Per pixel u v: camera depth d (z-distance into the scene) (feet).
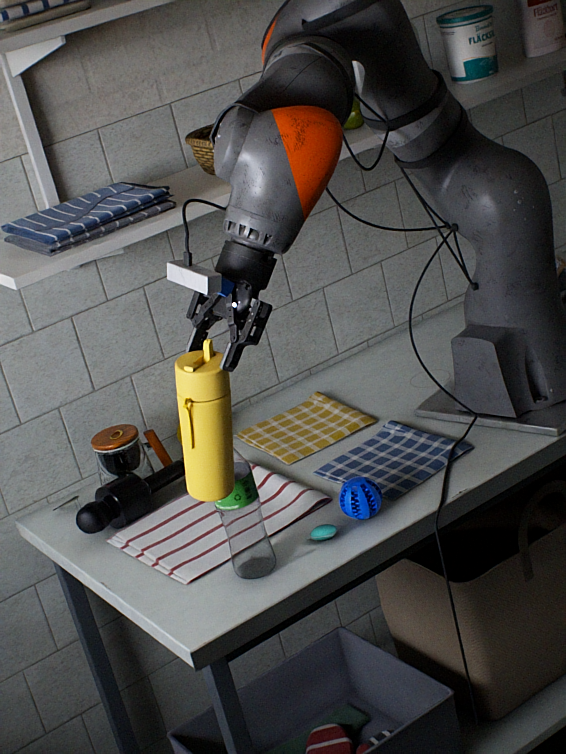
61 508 7.728
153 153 7.750
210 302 5.812
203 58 7.820
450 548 9.331
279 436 7.925
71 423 7.818
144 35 7.576
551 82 9.410
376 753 7.700
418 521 6.658
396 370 8.476
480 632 8.170
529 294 7.239
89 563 7.032
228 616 6.240
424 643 8.705
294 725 8.830
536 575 8.347
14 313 7.468
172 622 6.304
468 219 7.100
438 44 8.767
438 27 8.738
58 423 7.770
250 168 5.590
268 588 6.389
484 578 8.089
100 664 8.059
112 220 6.902
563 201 9.726
